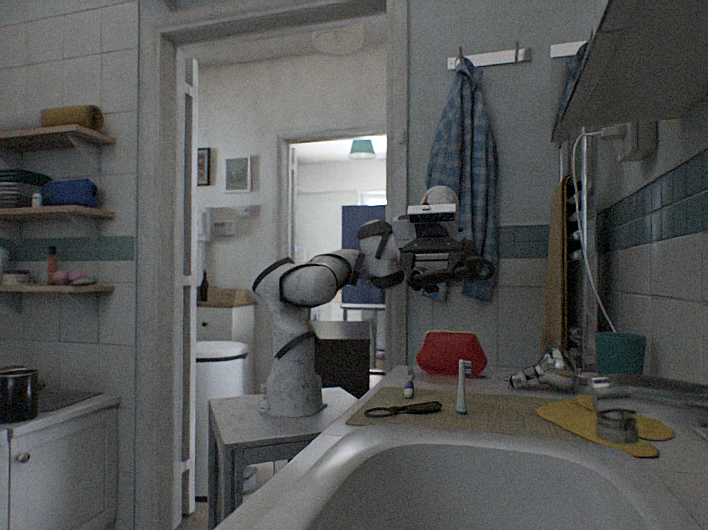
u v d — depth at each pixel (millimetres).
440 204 878
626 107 628
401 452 510
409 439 521
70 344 1976
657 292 748
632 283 885
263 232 3333
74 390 1967
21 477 1513
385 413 658
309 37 3038
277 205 3288
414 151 1579
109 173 1929
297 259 6460
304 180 6492
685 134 658
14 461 1491
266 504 399
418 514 504
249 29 1822
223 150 3433
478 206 1443
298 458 499
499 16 1506
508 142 1493
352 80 3157
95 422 1792
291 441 1052
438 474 512
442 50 1556
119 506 1895
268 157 3328
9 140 1880
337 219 6348
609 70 516
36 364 2028
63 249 1996
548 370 785
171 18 1839
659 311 739
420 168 1572
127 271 1898
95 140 1875
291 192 3487
